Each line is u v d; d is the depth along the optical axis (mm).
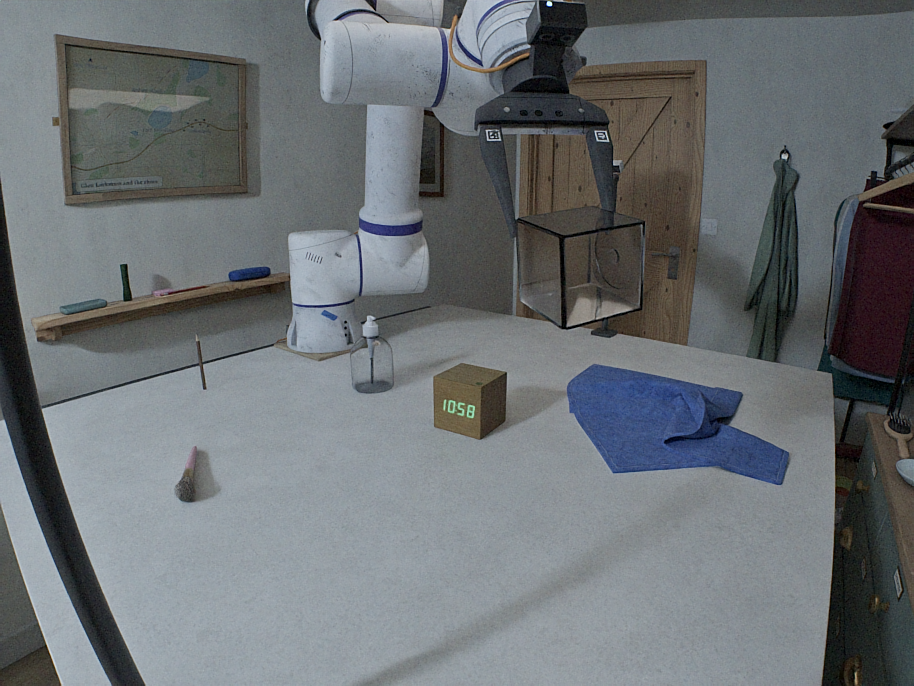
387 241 1178
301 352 1200
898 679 528
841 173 2075
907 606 570
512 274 3278
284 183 1772
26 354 180
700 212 2529
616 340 1376
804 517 563
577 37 382
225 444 750
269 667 366
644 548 530
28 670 1125
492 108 436
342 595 459
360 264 1188
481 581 485
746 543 525
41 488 188
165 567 469
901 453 889
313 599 450
